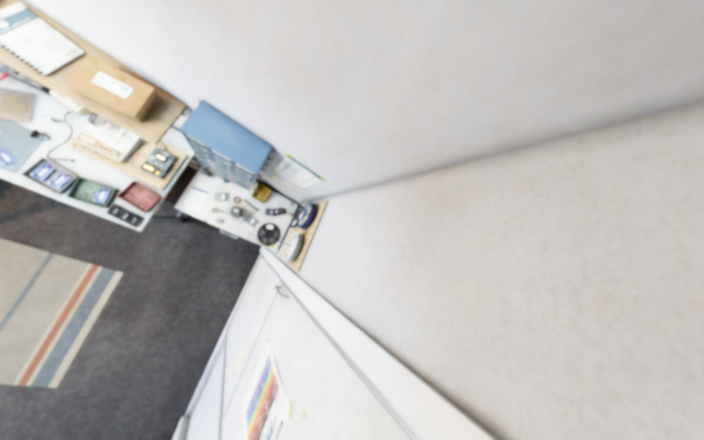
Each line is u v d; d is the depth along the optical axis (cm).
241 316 153.0
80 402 119.1
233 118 68.4
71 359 119.2
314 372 54.2
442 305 33.3
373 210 66.3
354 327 45.7
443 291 34.4
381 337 40.2
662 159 19.6
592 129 26.3
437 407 25.3
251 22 32.7
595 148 25.2
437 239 40.7
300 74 39.7
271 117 58.7
